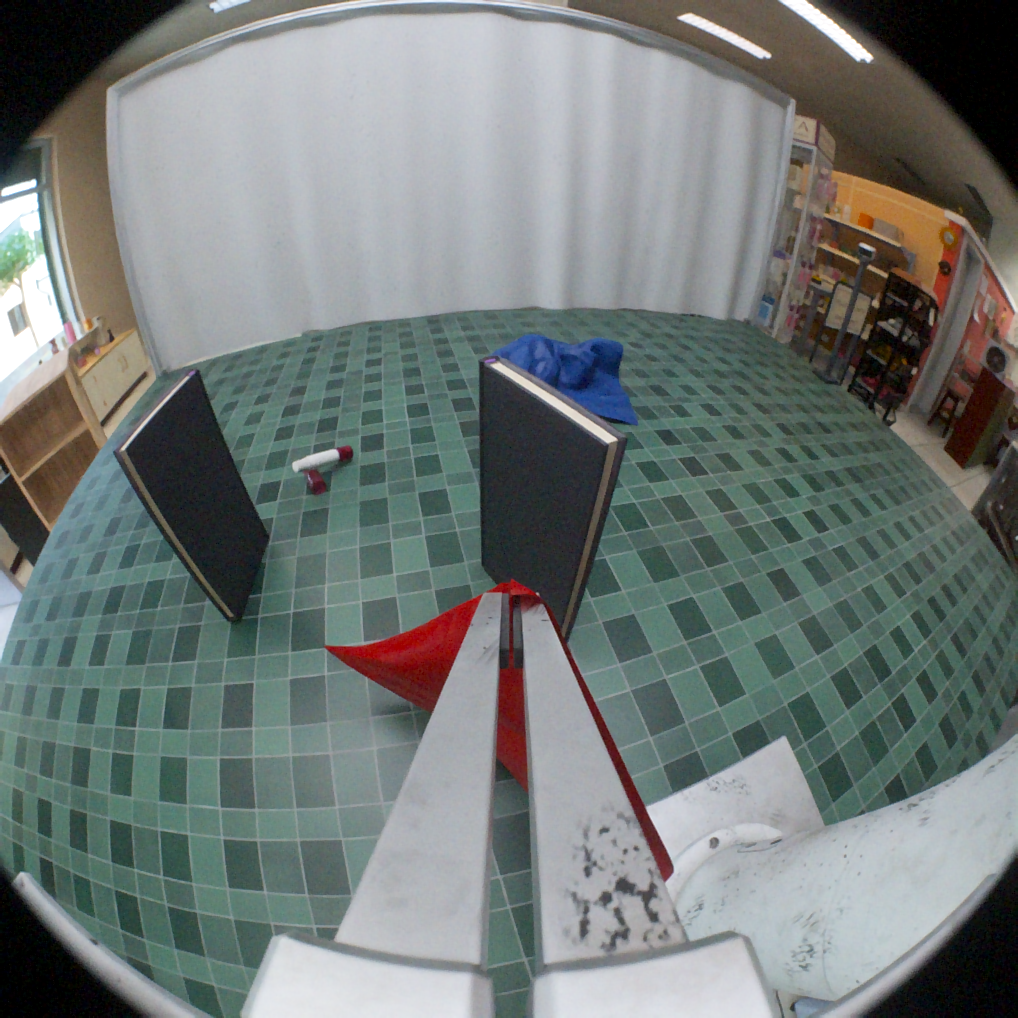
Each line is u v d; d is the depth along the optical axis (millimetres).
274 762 245
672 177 734
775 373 790
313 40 339
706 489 476
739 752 258
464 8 353
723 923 112
